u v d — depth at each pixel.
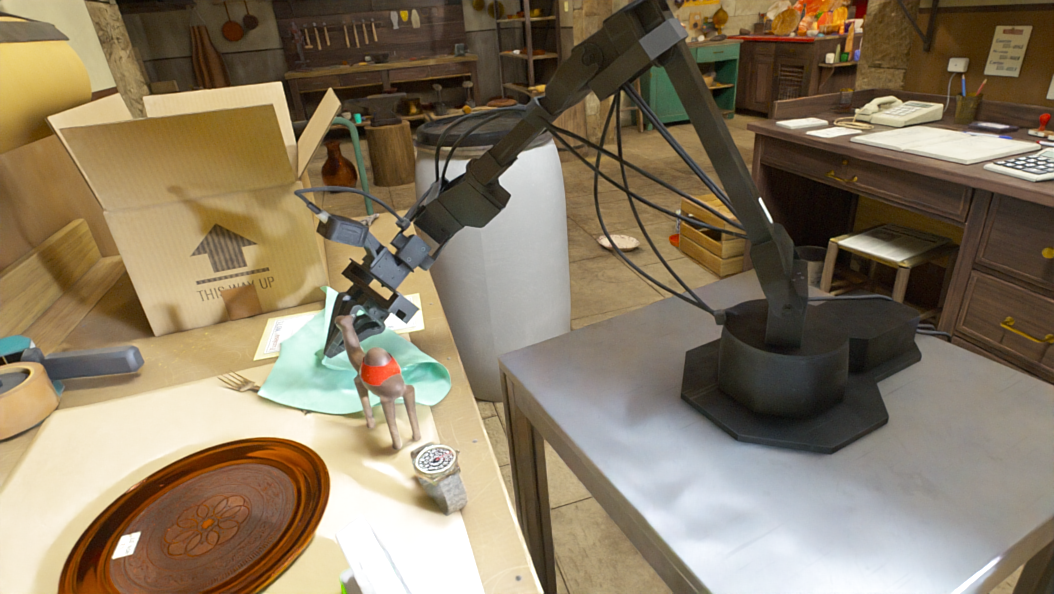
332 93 0.995
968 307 1.556
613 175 4.654
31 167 1.060
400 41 7.014
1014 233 1.406
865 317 0.658
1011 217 1.405
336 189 0.627
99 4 1.518
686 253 3.082
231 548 0.489
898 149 1.709
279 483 0.556
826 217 2.519
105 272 1.124
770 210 2.413
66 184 1.168
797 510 0.485
